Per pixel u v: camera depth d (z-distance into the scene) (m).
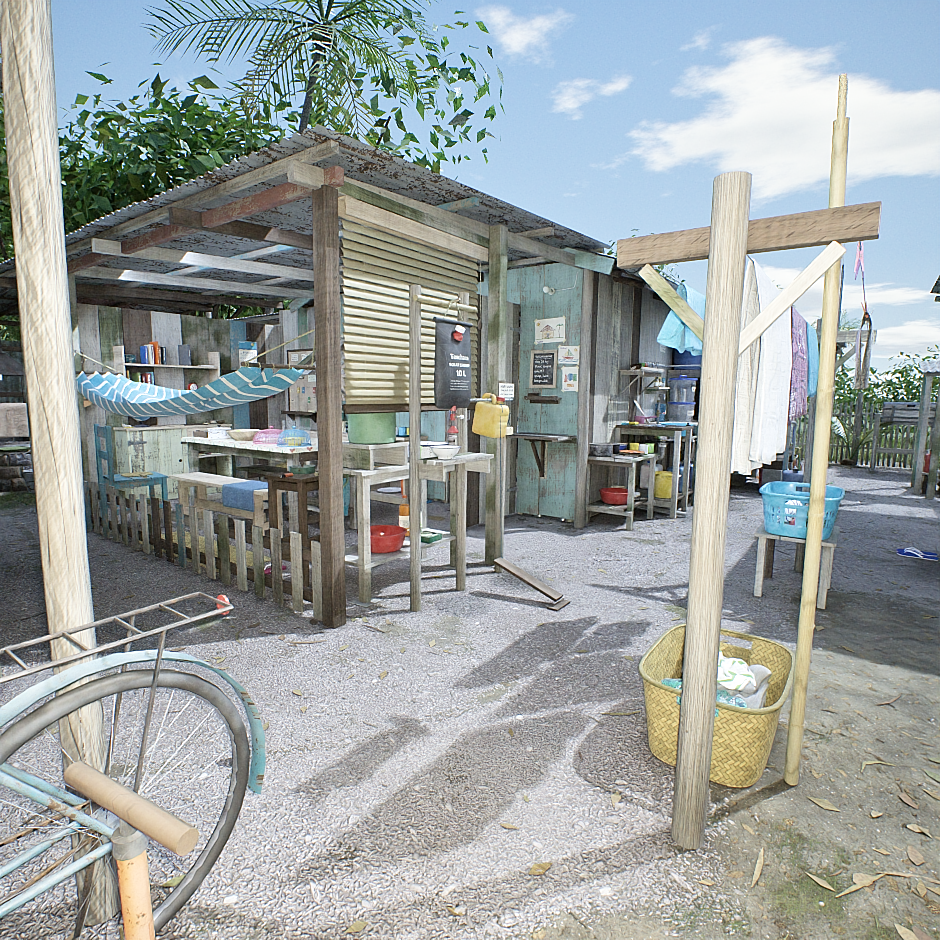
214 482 4.684
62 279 1.104
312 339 7.249
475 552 4.297
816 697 2.256
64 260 1.115
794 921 1.277
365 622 2.970
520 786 1.735
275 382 3.195
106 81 14.728
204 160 14.813
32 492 6.510
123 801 0.741
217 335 6.847
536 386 5.335
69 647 1.168
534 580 3.323
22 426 6.594
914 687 2.331
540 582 3.320
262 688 2.294
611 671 2.467
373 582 3.596
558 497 5.355
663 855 1.470
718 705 1.677
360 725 2.048
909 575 3.811
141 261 4.881
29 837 1.497
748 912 1.304
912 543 4.651
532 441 5.153
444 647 2.688
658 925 1.273
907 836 1.530
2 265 4.833
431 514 5.618
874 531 5.062
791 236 1.286
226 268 4.557
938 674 2.440
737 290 1.300
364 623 2.957
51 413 1.107
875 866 1.431
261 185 2.987
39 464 1.114
